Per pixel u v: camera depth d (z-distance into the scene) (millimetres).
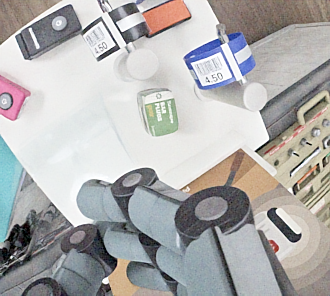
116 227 83
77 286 64
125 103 263
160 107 224
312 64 760
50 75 230
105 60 242
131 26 171
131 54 172
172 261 63
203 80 200
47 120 243
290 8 1434
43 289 58
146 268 86
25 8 1007
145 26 182
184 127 290
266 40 1350
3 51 204
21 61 215
